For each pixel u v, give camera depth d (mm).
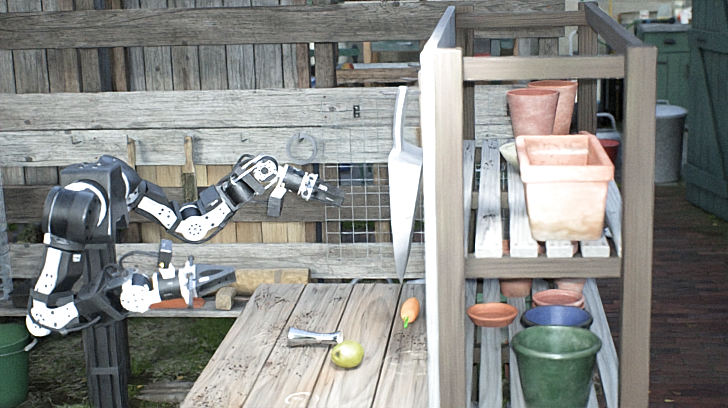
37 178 5072
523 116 2613
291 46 5028
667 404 4208
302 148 4246
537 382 2019
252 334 2705
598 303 2686
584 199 1920
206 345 4939
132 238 5261
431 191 1862
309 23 4136
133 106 4278
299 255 4344
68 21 4229
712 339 4840
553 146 2180
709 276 5697
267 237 5245
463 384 1937
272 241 5246
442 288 1902
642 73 1785
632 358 1895
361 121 4200
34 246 4450
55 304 2391
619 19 9814
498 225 2062
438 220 1876
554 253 1915
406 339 2638
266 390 2371
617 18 9938
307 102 4205
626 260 1857
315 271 4352
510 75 1853
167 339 5043
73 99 4296
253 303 2930
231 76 5088
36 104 4315
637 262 1856
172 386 4466
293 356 2556
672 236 6428
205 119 4260
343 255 4325
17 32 4260
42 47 4263
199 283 2249
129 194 2637
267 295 2990
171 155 4306
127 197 2640
